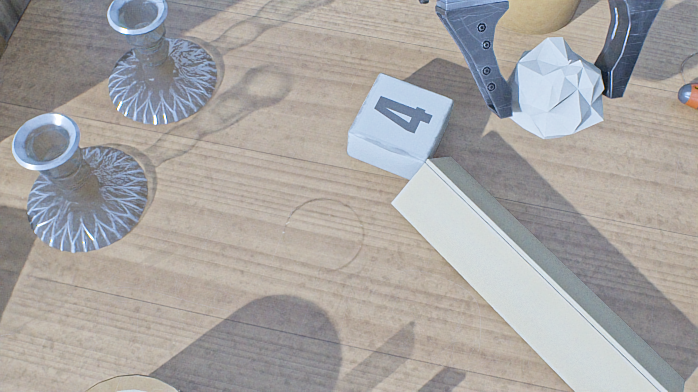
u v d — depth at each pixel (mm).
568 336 456
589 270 506
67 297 485
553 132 427
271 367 465
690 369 471
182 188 531
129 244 507
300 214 523
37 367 460
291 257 505
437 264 505
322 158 548
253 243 510
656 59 608
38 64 588
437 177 496
